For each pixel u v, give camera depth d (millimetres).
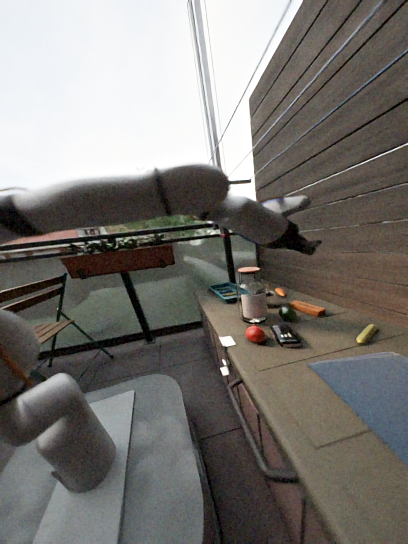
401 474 189
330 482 190
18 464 390
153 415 465
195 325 1323
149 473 346
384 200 457
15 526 298
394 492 177
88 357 1126
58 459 286
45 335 783
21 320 223
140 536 271
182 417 450
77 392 305
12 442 235
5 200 174
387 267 489
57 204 163
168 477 336
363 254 541
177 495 311
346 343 407
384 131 423
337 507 173
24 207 174
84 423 310
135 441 407
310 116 588
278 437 241
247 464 500
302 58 564
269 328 512
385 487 181
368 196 489
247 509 418
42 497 330
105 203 169
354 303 610
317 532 217
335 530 161
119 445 397
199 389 776
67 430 298
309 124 599
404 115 385
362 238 531
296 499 250
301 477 200
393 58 379
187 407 697
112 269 840
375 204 478
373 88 422
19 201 173
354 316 522
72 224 186
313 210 672
